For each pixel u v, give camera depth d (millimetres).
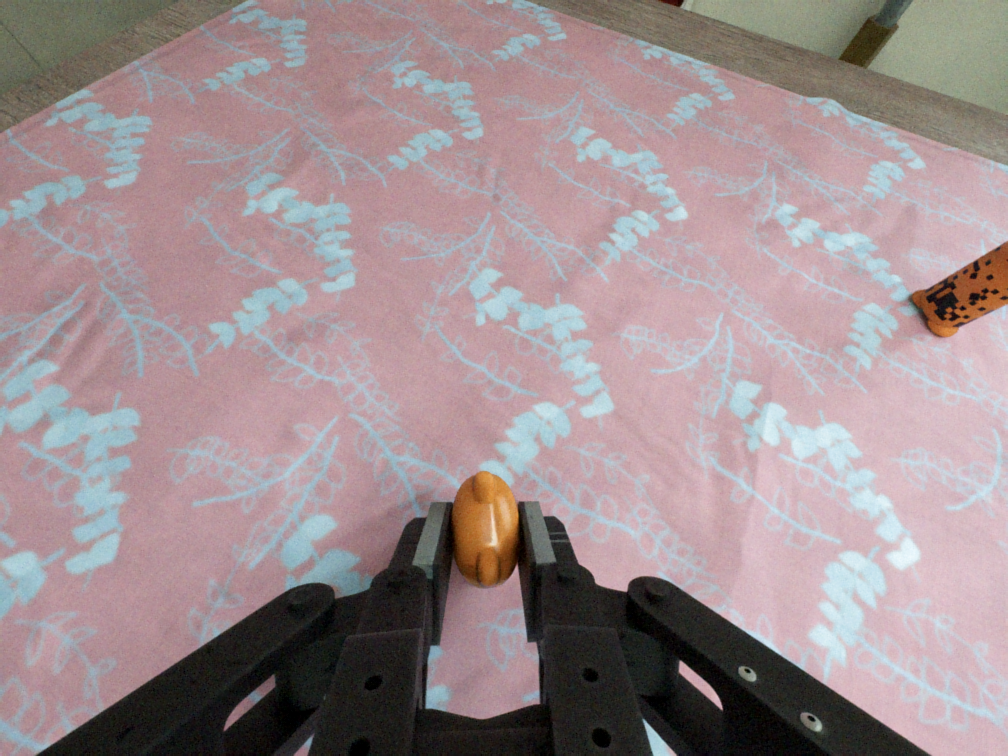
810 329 272
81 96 317
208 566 187
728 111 374
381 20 397
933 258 310
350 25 389
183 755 56
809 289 288
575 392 239
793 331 270
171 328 237
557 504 211
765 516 213
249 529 195
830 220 320
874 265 303
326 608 78
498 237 287
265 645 68
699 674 69
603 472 220
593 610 79
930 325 278
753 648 70
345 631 78
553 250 285
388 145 320
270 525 196
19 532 187
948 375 264
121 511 194
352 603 86
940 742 179
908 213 331
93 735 53
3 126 298
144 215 272
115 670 168
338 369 234
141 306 242
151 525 192
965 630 199
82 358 225
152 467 204
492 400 233
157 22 369
